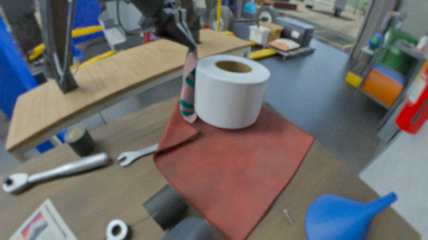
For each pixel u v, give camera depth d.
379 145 1.495
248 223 0.238
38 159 0.294
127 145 0.338
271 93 2.071
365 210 0.164
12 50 0.701
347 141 1.535
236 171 0.303
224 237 0.225
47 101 0.401
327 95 2.118
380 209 0.145
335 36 4.869
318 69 2.699
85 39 3.241
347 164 1.339
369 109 1.954
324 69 2.727
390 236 0.199
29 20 2.248
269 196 0.268
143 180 0.285
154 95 1.985
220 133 0.367
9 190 0.217
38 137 0.327
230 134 0.366
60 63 0.359
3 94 0.718
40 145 1.071
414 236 0.189
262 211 0.246
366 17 2.610
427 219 0.221
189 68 0.336
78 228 0.213
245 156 0.327
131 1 0.268
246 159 0.322
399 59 1.667
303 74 2.506
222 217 0.245
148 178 0.288
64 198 0.244
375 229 0.213
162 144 0.324
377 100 1.558
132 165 0.305
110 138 0.349
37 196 0.236
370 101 2.101
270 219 0.243
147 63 0.546
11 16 1.944
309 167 0.309
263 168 0.308
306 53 3.155
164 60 0.561
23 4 1.982
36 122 0.338
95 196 0.255
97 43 3.620
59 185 0.260
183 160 0.317
